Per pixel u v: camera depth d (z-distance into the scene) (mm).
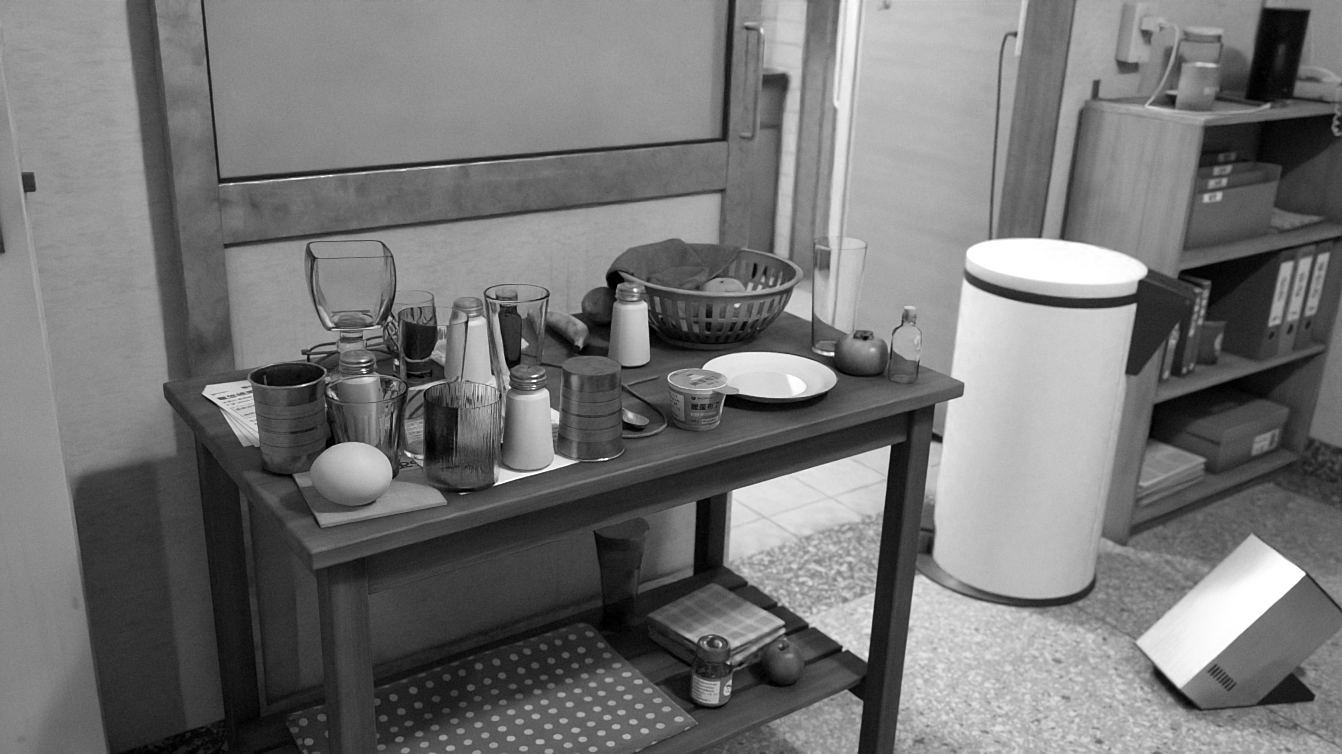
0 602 1400
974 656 2308
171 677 1814
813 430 1479
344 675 1220
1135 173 2560
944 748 2042
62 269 1554
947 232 3103
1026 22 2642
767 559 2636
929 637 2365
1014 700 2178
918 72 3089
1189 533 2827
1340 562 2719
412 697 1697
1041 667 2281
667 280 1811
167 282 1636
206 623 1820
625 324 1608
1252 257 2856
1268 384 3181
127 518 1702
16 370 1322
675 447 1385
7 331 1306
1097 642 2370
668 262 1841
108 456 1660
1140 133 2534
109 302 1600
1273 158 3066
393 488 1250
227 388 1499
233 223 1616
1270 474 3118
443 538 1252
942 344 3184
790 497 2931
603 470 1320
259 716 1673
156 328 1646
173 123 1533
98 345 1608
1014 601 2484
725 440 1410
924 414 1635
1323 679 2277
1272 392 3176
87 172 1537
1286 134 3029
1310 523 2900
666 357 1676
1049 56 2609
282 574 1829
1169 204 2508
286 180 1640
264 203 1632
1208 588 2231
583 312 1781
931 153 3101
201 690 1849
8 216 1269
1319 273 2932
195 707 1852
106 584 1713
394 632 1980
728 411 1495
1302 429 3127
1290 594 2109
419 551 1240
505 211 1851
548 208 1907
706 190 2065
